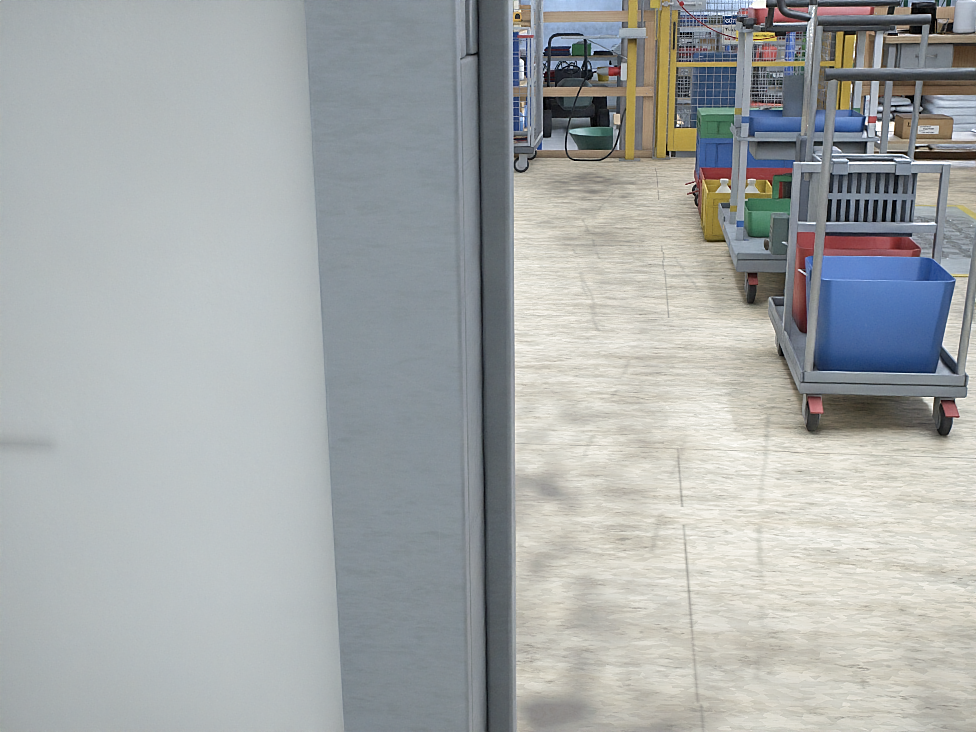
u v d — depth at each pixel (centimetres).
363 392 44.4
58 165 44.6
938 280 306.9
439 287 42.9
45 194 45.0
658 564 233.3
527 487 270.8
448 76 40.6
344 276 43.2
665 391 335.1
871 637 205.9
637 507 259.4
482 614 51.7
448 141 41.3
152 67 43.0
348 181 42.1
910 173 314.8
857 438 297.8
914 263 317.8
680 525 250.4
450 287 42.8
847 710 185.1
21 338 46.8
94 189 44.7
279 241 44.4
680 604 217.9
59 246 45.5
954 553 236.2
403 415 44.5
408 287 43.0
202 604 49.4
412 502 45.5
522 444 296.9
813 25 374.3
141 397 46.9
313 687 49.9
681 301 433.1
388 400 44.4
